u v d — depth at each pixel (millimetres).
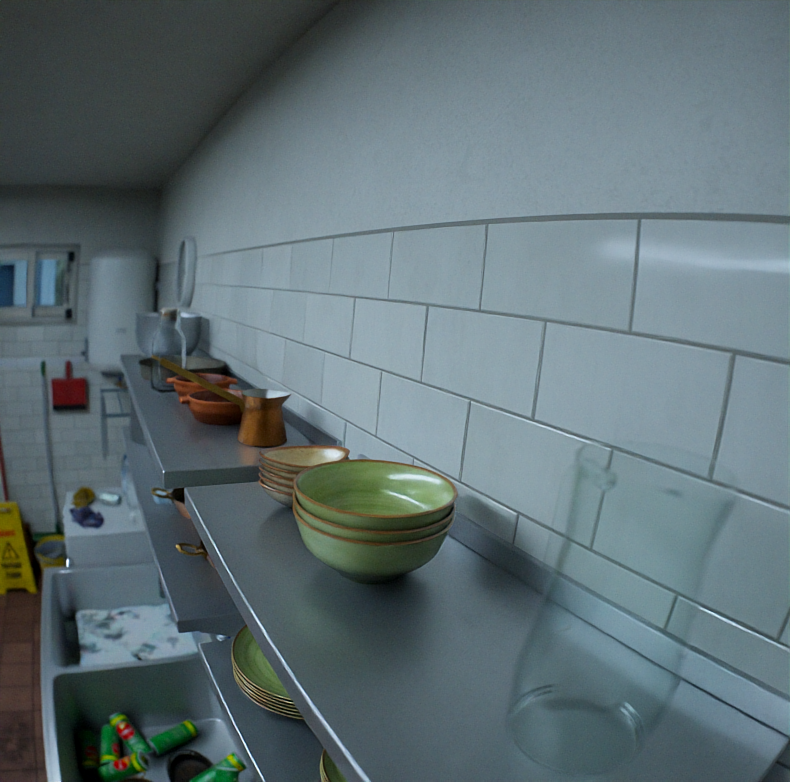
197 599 887
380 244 781
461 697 355
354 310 858
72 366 3206
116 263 2817
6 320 2944
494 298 578
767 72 287
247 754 554
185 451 860
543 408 522
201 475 791
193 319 1710
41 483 3213
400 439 749
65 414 3236
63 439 3255
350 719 324
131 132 1867
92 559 2279
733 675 322
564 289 493
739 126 320
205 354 1794
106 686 1375
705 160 352
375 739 306
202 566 1006
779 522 313
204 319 1848
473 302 610
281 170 1163
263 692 610
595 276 460
